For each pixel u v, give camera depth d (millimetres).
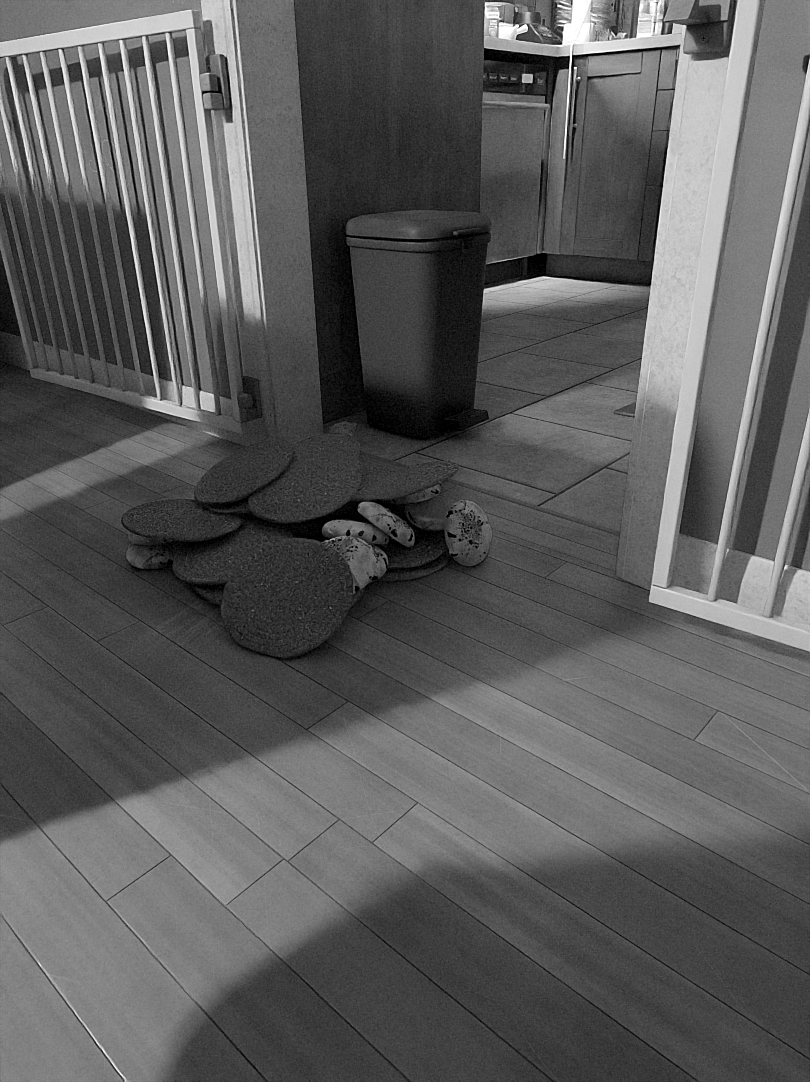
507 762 784
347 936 614
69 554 1207
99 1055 536
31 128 1785
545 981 578
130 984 581
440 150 1771
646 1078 517
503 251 3374
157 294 1677
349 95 1537
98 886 659
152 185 1551
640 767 774
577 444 1611
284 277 1463
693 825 707
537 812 724
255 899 645
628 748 799
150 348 1633
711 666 921
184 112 1409
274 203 1398
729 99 707
